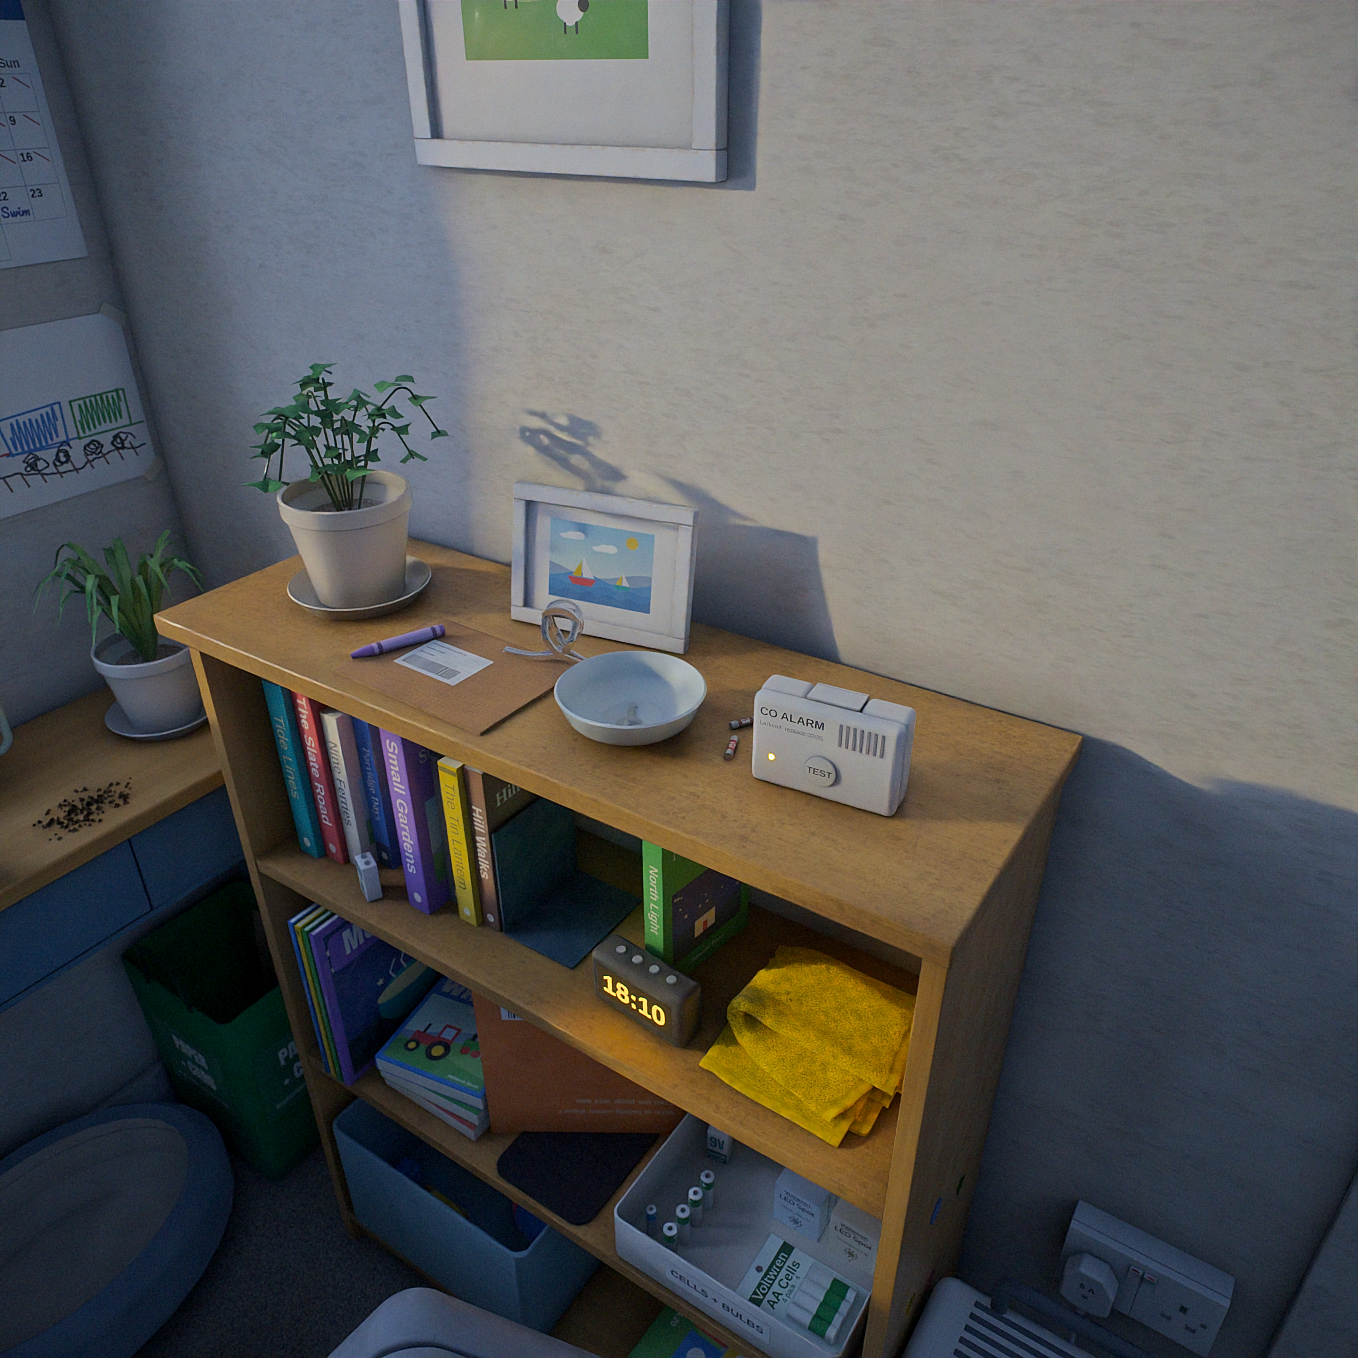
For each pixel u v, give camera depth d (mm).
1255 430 697
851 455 868
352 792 1130
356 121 1010
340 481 1069
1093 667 829
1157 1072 959
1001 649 867
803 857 714
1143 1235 1046
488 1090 1221
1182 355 702
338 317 1139
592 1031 982
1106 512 773
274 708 1109
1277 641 745
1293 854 803
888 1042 928
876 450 854
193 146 1152
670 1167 1194
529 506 978
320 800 1155
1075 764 838
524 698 888
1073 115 679
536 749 828
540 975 1042
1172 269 684
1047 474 785
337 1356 650
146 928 1641
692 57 783
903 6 707
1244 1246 988
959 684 903
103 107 1209
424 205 1007
